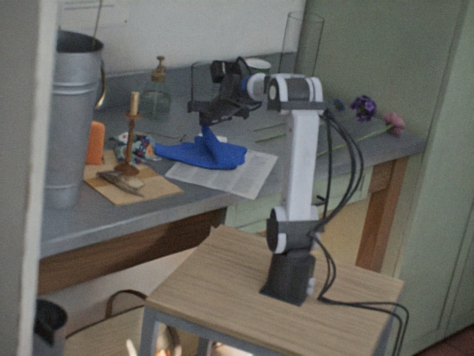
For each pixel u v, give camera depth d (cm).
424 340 317.8
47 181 189.2
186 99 266.7
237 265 198.2
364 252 279.6
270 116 264.2
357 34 280.6
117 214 194.8
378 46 275.9
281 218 183.3
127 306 290.8
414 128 272.1
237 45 279.0
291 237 183.6
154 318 181.4
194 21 262.8
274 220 183.7
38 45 102.7
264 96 199.7
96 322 262.3
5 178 112.8
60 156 187.1
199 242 219.0
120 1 241.3
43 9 101.0
